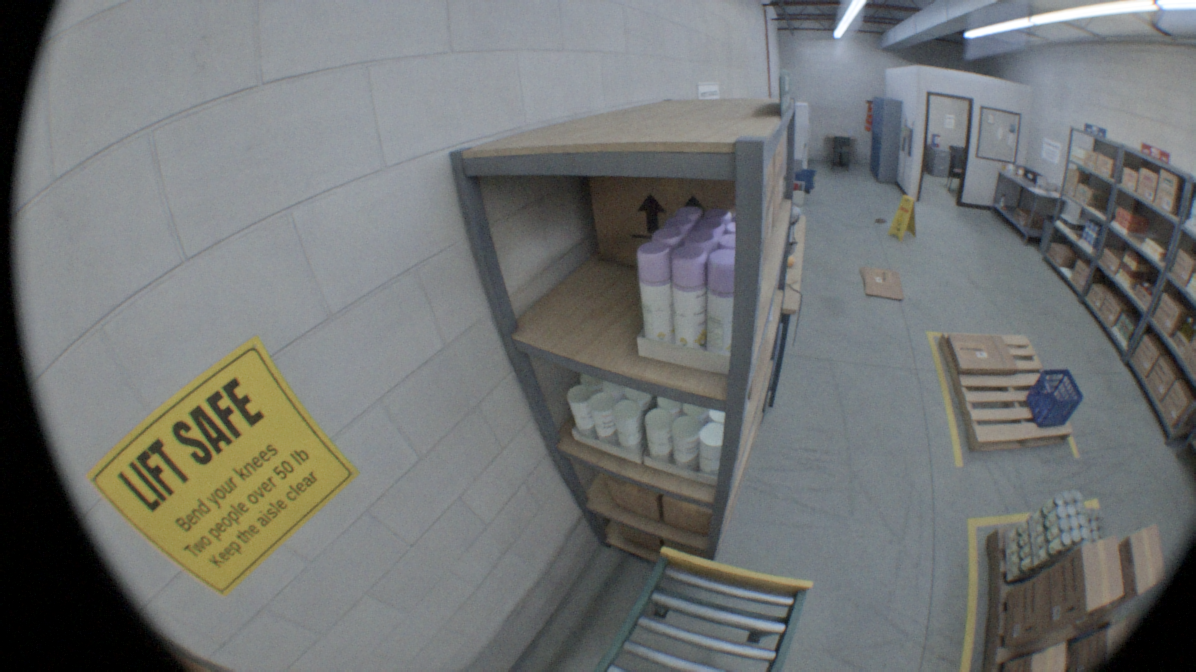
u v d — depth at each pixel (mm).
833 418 2060
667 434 850
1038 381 1398
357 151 491
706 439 794
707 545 946
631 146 489
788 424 2100
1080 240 2227
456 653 531
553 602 1080
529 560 953
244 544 179
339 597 309
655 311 669
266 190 345
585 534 1334
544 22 872
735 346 542
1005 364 1759
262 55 290
